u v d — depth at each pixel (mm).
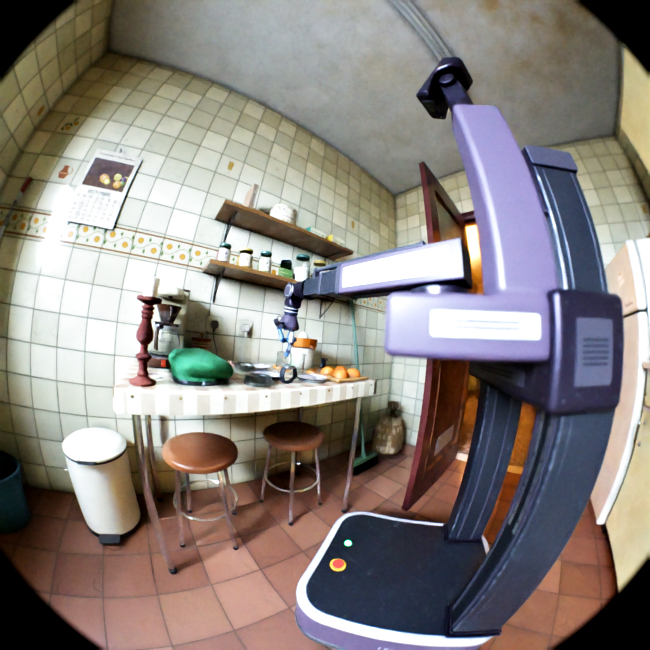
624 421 360
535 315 209
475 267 3906
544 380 199
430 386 935
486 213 264
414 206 2023
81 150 485
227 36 574
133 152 684
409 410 1804
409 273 476
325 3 426
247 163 1128
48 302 480
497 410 473
